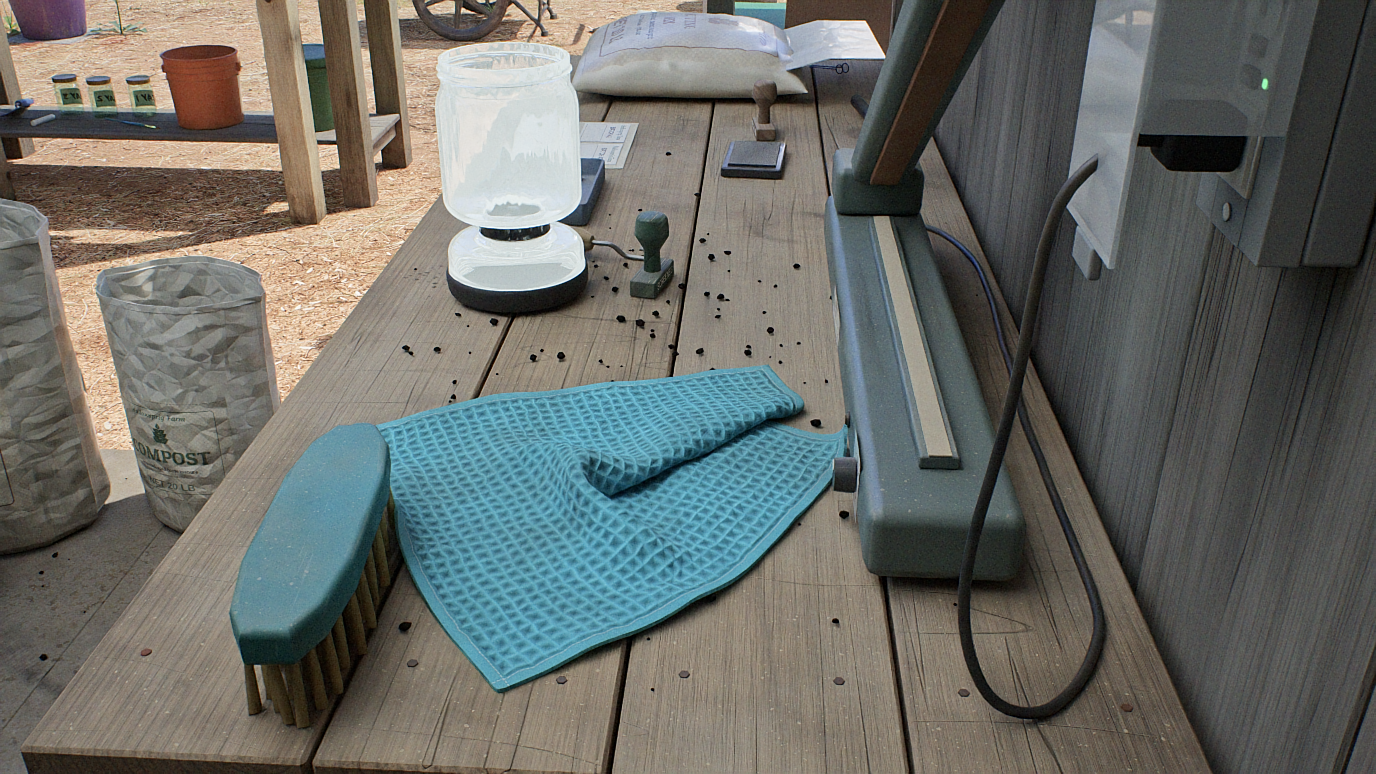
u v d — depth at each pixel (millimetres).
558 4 7161
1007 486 698
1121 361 793
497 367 953
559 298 1045
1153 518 722
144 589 697
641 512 763
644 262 1090
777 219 1265
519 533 744
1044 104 1027
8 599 2099
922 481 701
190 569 714
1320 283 520
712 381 924
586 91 1675
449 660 643
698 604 686
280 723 600
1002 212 1186
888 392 799
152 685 625
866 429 758
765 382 924
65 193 4056
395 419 877
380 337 1002
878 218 1073
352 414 884
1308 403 528
